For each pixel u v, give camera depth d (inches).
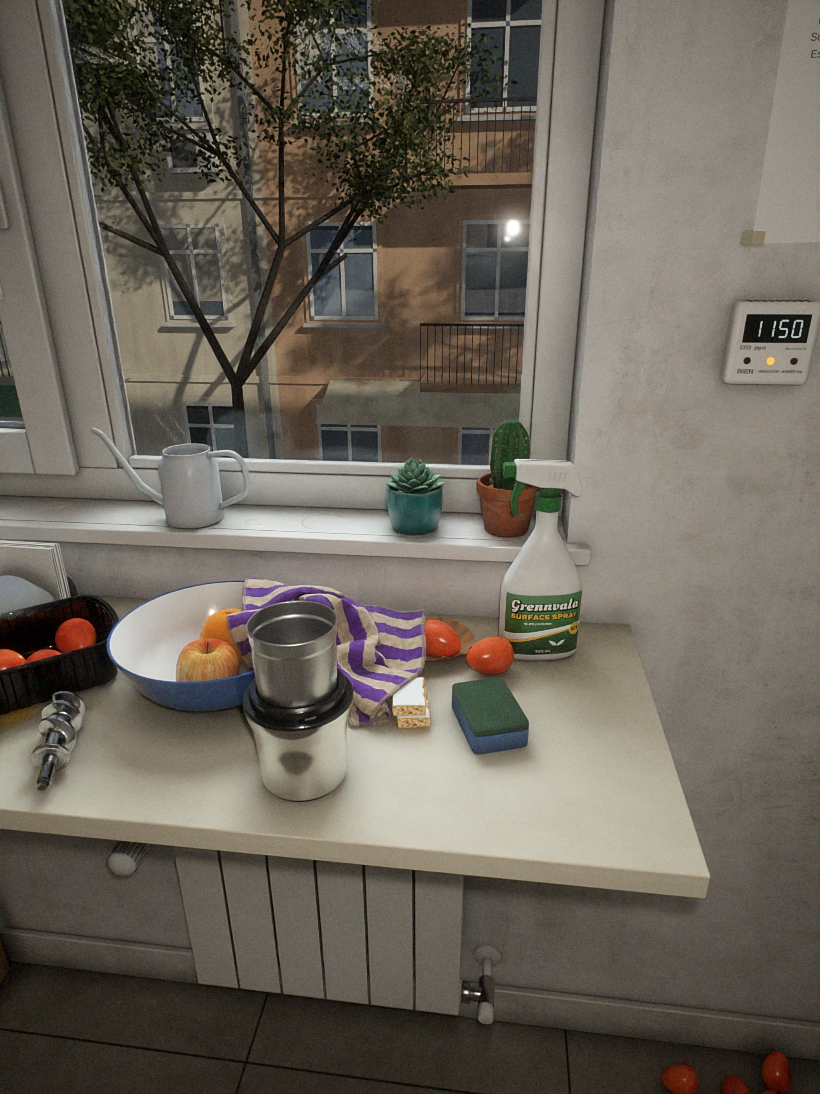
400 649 36.08
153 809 27.68
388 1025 54.81
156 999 56.85
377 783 28.90
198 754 30.63
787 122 30.23
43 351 41.97
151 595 44.08
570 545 38.77
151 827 27.10
